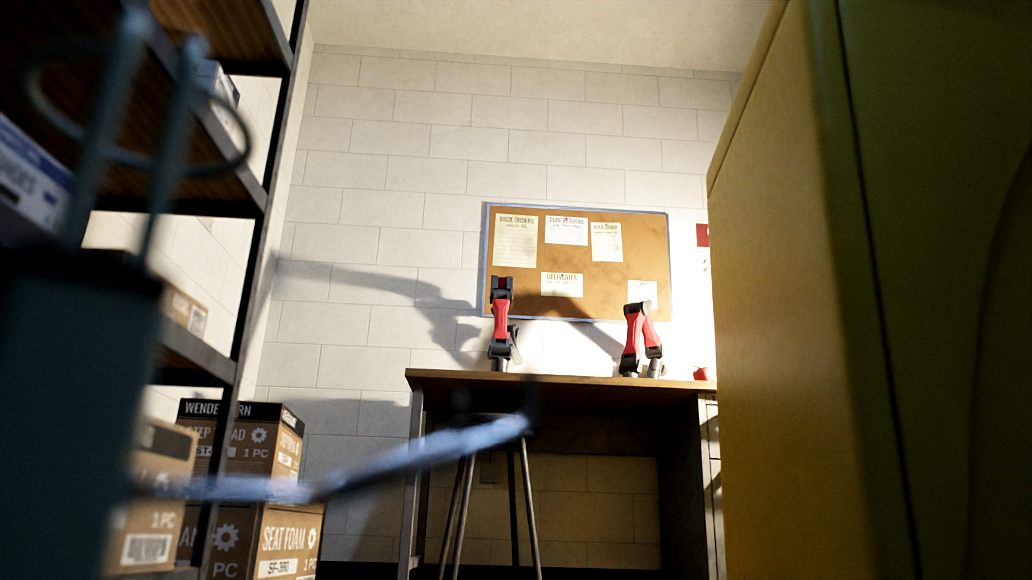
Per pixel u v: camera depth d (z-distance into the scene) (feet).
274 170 5.104
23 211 2.681
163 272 0.802
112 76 0.886
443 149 10.609
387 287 9.752
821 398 3.184
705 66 11.418
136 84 3.722
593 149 10.803
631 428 9.024
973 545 2.717
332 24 10.713
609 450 8.903
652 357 9.214
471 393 7.909
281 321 9.468
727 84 11.436
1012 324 3.015
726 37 10.748
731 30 10.598
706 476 7.112
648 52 11.130
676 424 8.189
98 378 0.735
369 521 8.645
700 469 7.192
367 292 9.704
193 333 3.872
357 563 8.453
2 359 0.687
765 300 4.156
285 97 5.436
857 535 2.753
